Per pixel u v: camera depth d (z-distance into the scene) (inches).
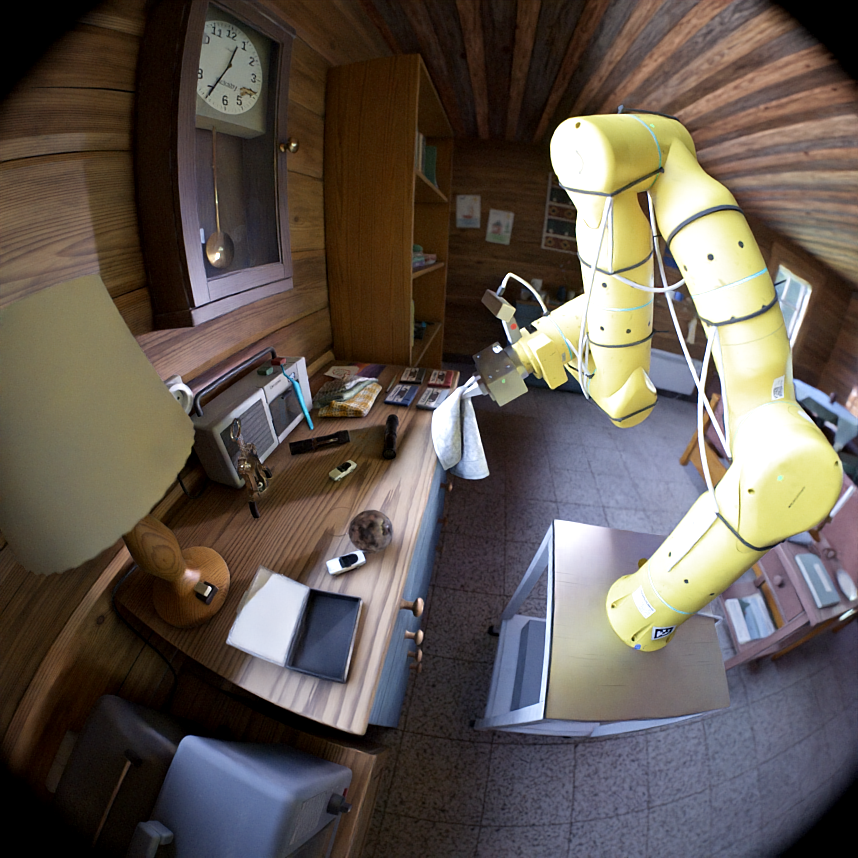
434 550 43.78
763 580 32.48
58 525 4.03
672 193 7.98
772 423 7.57
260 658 10.48
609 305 13.54
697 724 21.91
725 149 31.77
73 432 4.49
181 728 8.31
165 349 14.99
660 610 12.81
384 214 29.04
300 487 20.12
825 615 13.36
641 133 6.76
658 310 94.85
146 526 9.29
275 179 15.56
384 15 17.86
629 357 15.20
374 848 13.56
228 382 21.83
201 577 12.27
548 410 96.56
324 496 19.62
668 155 7.24
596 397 19.60
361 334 38.28
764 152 23.64
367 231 30.43
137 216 9.62
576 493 65.51
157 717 7.59
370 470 22.05
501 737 26.84
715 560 9.81
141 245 10.70
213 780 4.57
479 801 19.51
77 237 6.62
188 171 8.92
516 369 19.37
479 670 35.15
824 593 15.10
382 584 14.72
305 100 18.43
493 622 41.53
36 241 4.43
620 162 7.42
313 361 36.10
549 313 19.56
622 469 72.76
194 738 5.84
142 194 8.85
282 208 17.32
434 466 22.86
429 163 38.19
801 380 86.10
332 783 8.30
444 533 56.15
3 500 2.71
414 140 23.57
